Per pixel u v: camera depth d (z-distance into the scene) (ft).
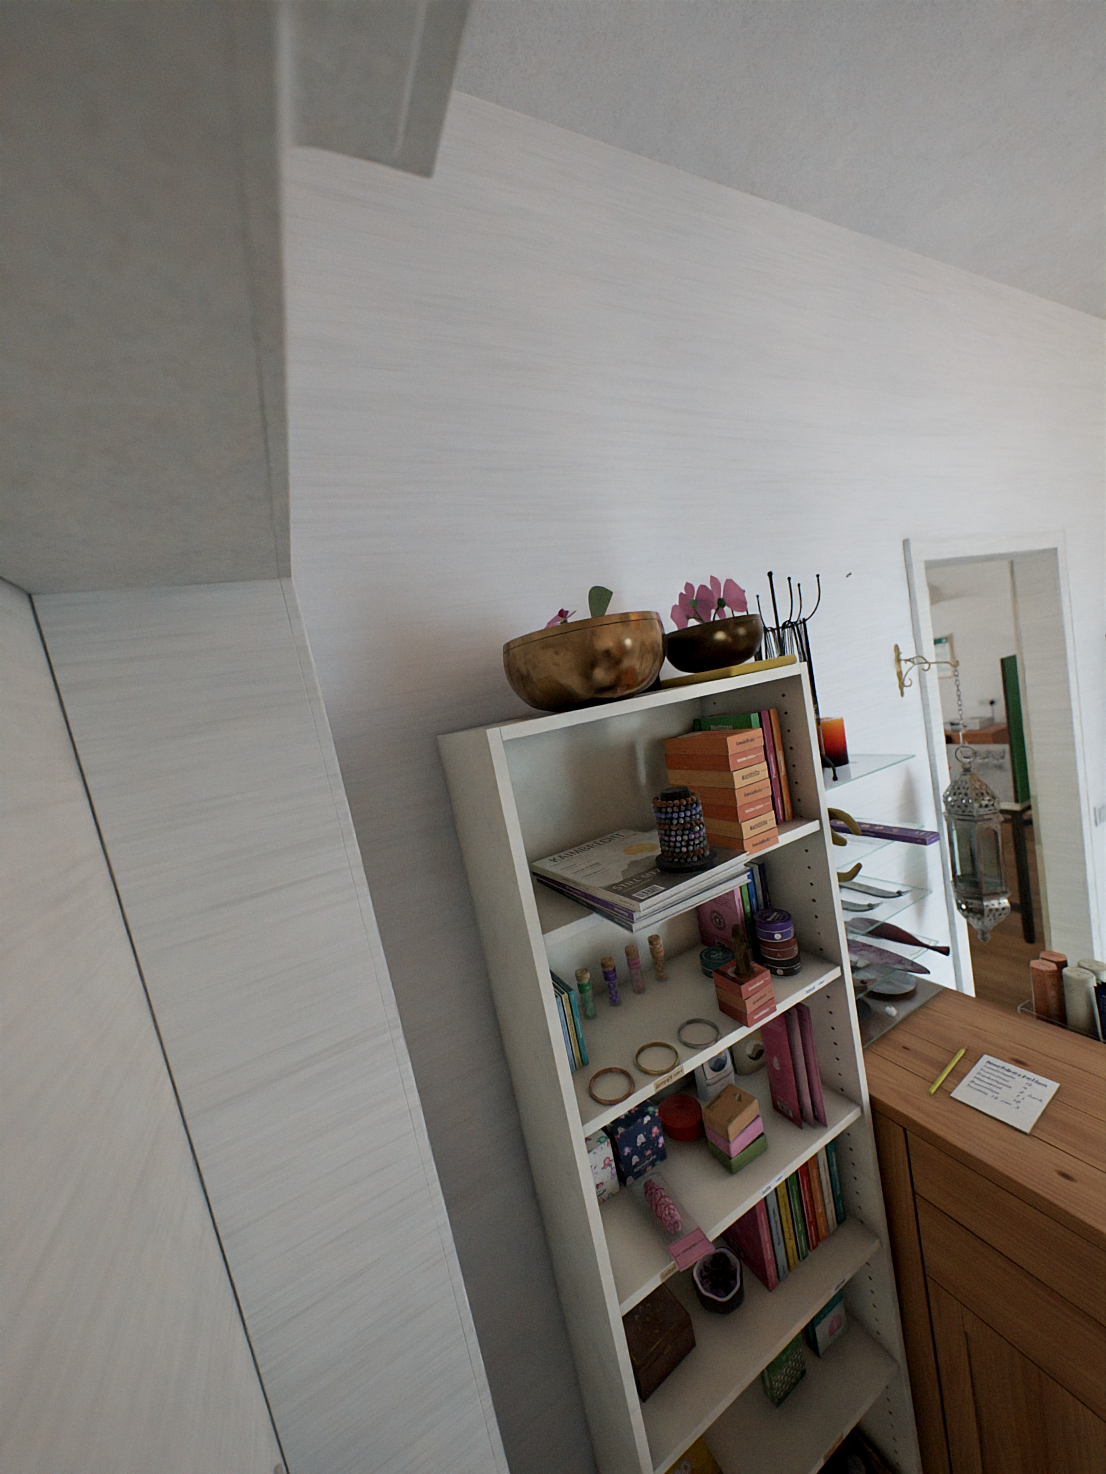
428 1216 2.037
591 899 2.263
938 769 4.840
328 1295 1.877
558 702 2.258
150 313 0.679
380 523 2.663
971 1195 2.713
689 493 3.570
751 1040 3.489
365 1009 1.928
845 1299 3.573
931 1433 3.292
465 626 2.867
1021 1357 2.669
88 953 1.342
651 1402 2.660
